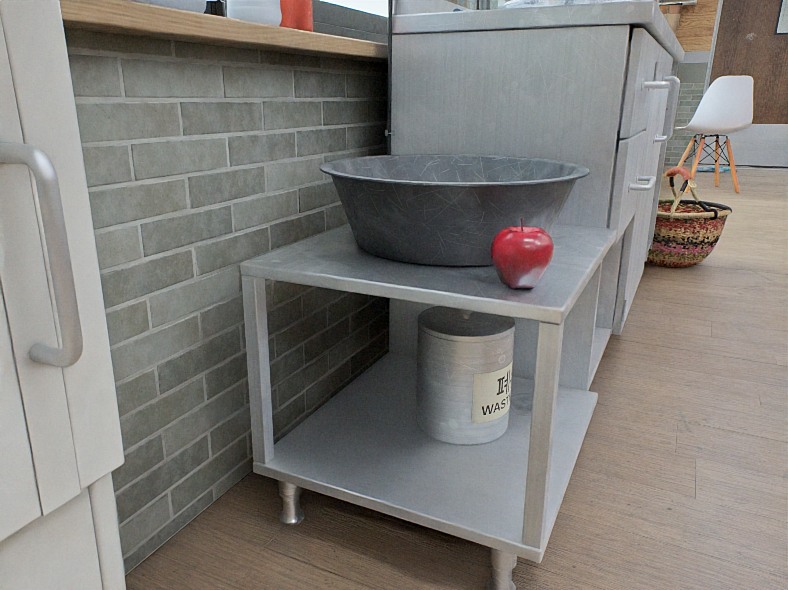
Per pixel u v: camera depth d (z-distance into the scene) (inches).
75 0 26.66
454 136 50.10
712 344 72.95
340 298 57.20
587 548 40.12
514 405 48.27
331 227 53.88
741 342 73.62
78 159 14.27
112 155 32.79
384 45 51.89
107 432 16.07
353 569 38.17
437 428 43.01
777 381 63.83
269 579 37.40
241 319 44.38
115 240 33.65
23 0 12.75
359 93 55.15
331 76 50.77
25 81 12.98
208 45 37.94
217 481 44.54
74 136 14.11
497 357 41.32
